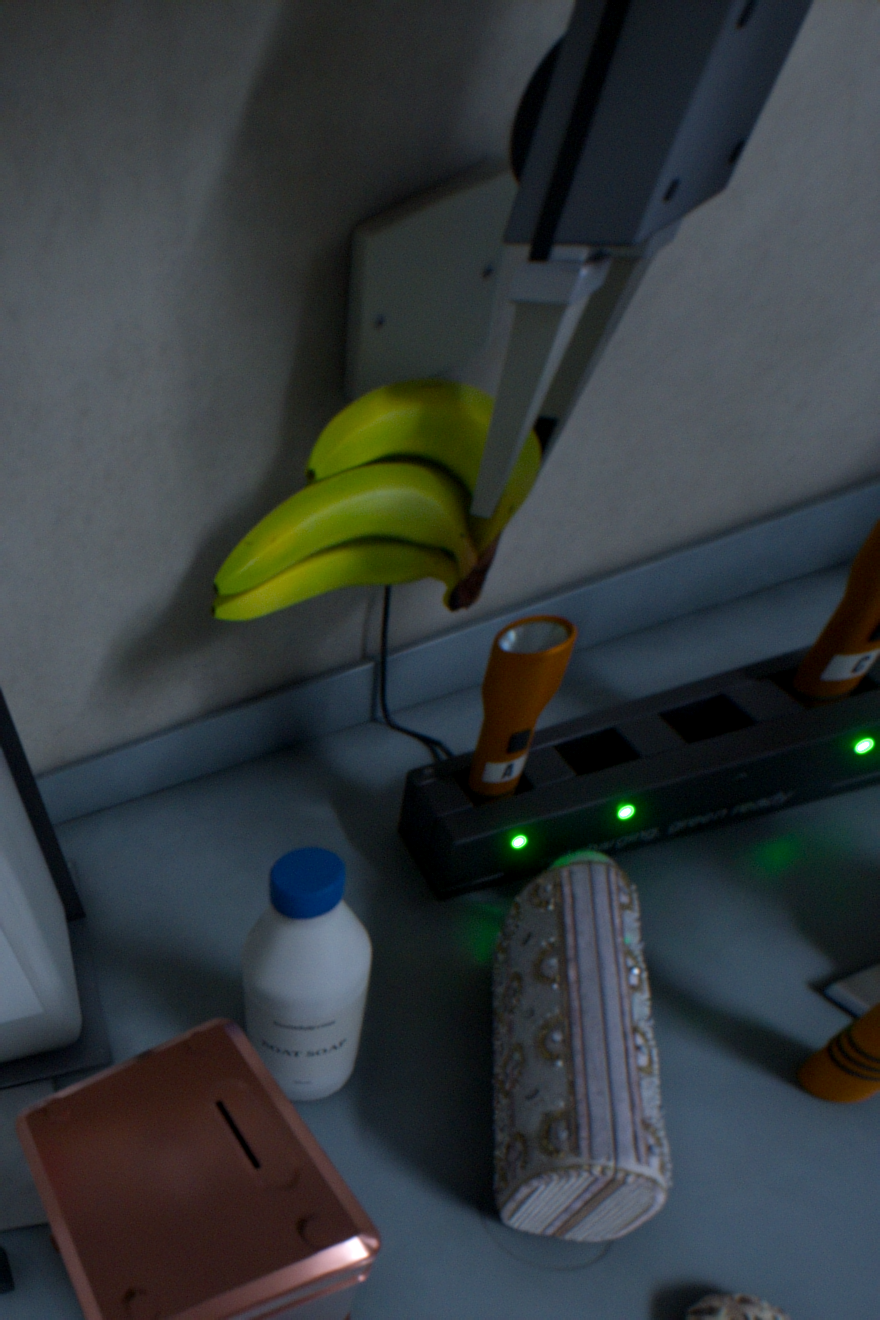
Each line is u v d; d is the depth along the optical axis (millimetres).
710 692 482
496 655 427
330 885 345
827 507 537
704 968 452
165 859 664
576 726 505
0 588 561
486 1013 486
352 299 426
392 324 423
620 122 279
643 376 476
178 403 473
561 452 509
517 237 318
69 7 344
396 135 384
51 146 379
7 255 411
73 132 376
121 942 631
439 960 518
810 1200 376
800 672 455
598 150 287
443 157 391
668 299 445
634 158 282
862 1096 382
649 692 573
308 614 594
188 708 658
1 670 617
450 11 352
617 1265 390
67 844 723
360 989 400
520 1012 401
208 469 504
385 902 558
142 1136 328
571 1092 348
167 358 453
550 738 507
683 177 287
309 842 615
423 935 532
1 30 348
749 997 435
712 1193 392
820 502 537
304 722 661
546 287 317
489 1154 441
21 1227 522
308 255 419
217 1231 294
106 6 345
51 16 346
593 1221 369
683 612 597
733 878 475
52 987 510
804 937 441
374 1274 429
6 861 420
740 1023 430
